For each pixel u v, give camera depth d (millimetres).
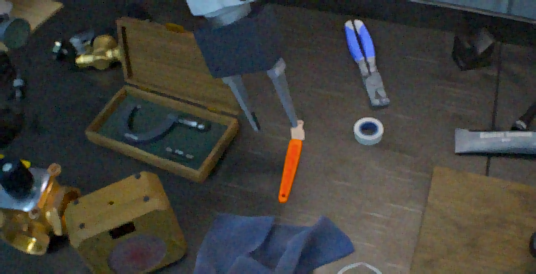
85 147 884
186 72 874
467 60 904
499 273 663
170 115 878
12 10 1170
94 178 839
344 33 1013
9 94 975
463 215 725
